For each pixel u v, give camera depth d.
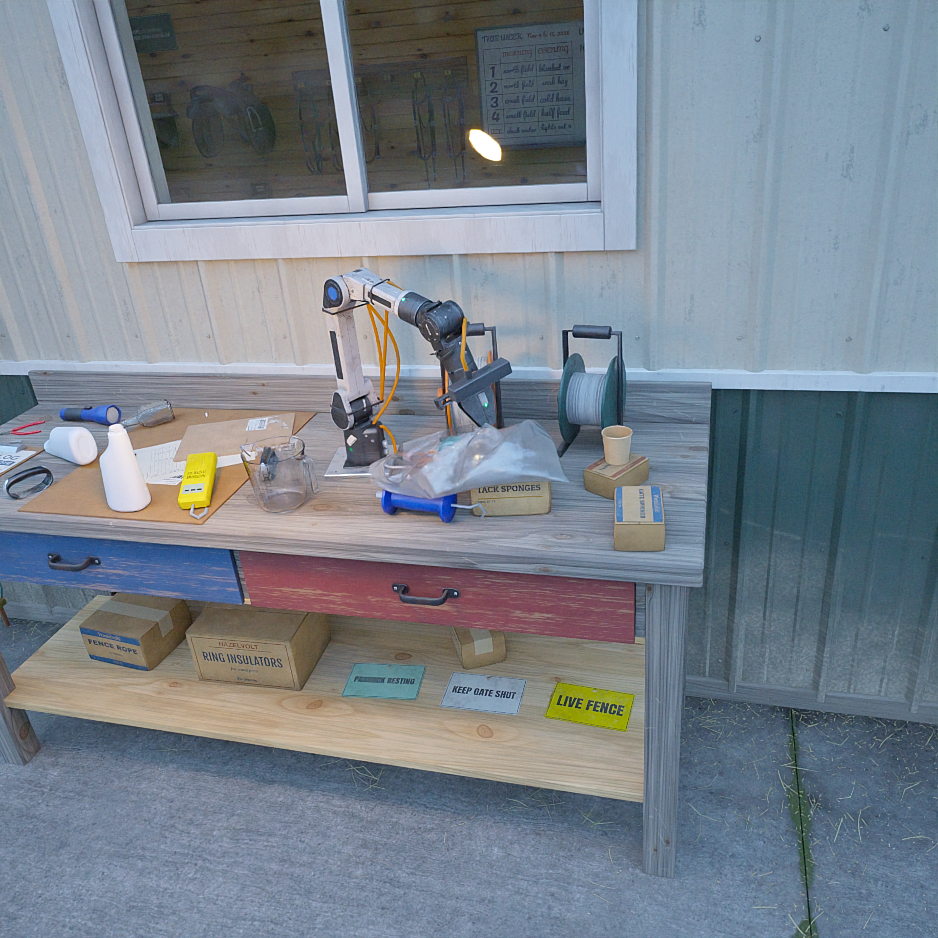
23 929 1.912
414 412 2.164
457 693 2.153
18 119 2.140
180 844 2.086
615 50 1.700
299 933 1.847
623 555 1.515
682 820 2.024
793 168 1.734
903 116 1.628
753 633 2.268
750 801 2.057
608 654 2.242
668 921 1.800
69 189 2.199
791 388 1.919
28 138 2.163
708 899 1.837
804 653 2.255
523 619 1.657
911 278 1.768
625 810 2.064
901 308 1.801
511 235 1.926
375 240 2.017
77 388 2.420
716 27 1.656
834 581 2.114
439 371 2.133
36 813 2.213
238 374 2.265
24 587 2.970
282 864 2.009
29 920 1.931
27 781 2.317
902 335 1.824
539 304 2.008
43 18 2.007
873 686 2.245
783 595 2.192
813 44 1.627
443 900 1.889
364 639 2.388
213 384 2.289
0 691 2.274
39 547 1.930
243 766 2.300
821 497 2.042
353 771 2.251
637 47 1.708
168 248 2.174
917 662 2.162
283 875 1.982
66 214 2.232
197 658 2.248
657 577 1.493
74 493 1.920
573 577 1.545
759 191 1.763
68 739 2.451
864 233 1.754
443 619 1.711
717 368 1.963
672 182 1.807
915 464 1.946
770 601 2.206
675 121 1.752
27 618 3.020
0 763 2.387
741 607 2.221
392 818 2.102
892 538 2.042
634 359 2.008
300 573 1.756
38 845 2.119
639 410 2.000
